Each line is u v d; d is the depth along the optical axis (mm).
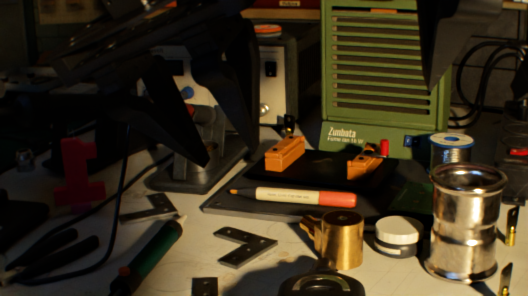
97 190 727
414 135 850
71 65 422
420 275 597
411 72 833
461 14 252
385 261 622
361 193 746
